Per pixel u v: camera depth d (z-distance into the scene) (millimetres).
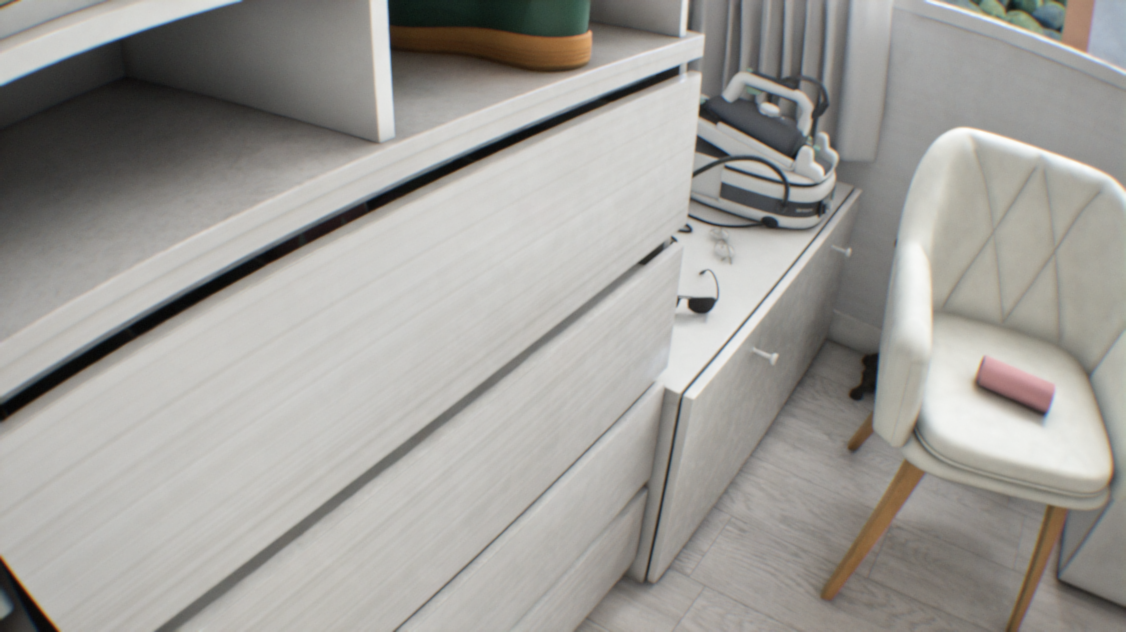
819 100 1665
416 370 553
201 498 411
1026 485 919
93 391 324
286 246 642
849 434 1643
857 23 1427
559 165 614
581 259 703
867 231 1761
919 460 999
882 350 1156
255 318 406
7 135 546
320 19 434
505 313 628
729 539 1396
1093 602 1123
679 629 1220
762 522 1429
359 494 562
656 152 755
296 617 528
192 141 475
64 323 298
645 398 1009
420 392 567
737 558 1354
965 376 1084
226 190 399
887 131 1602
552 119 892
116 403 339
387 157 450
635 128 700
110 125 528
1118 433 904
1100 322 1076
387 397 535
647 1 733
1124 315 995
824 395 1767
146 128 511
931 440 979
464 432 641
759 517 1441
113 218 374
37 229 367
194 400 386
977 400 1025
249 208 378
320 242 440
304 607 533
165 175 424
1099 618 1084
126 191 406
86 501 335
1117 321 1017
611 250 749
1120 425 905
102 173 435
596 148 653
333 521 537
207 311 376
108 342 594
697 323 1182
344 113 461
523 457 753
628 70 650
